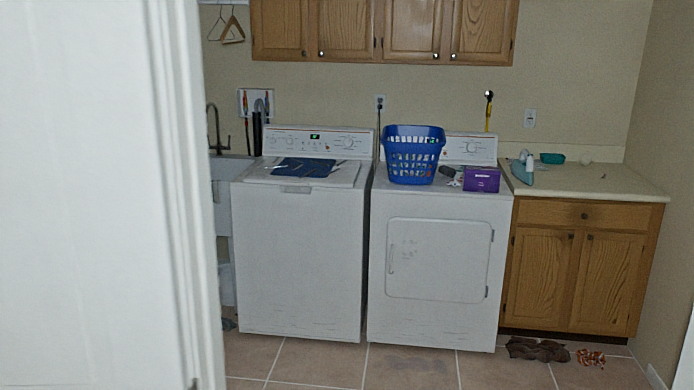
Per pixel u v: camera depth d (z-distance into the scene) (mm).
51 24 701
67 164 764
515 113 3069
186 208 881
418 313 2722
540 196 2567
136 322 847
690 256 2285
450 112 3119
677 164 2438
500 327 2941
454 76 3049
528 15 2890
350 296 2722
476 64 2722
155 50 776
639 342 2725
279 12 2761
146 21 711
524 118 3067
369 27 2714
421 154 2775
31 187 769
